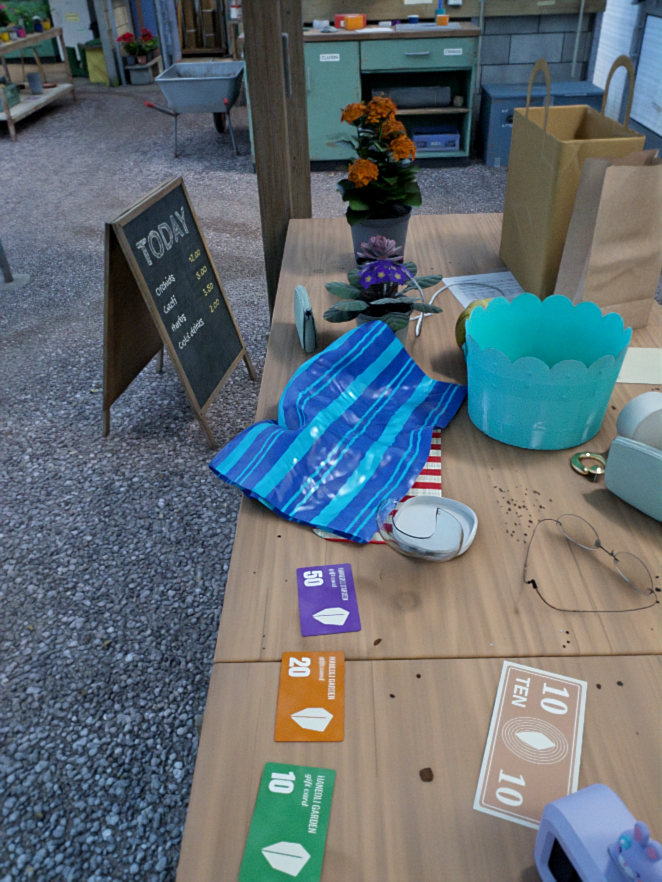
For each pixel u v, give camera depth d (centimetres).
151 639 180.8
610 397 86.3
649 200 99.4
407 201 124.0
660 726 55.8
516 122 122.2
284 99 148.9
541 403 81.8
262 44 141.0
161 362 290.7
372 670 60.9
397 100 514.2
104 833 141.6
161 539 210.6
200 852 49.1
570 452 85.4
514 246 127.7
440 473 82.5
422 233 149.5
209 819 51.0
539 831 45.1
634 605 65.8
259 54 142.0
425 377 99.0
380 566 70.9
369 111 117.7
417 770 53.5
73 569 202.0
